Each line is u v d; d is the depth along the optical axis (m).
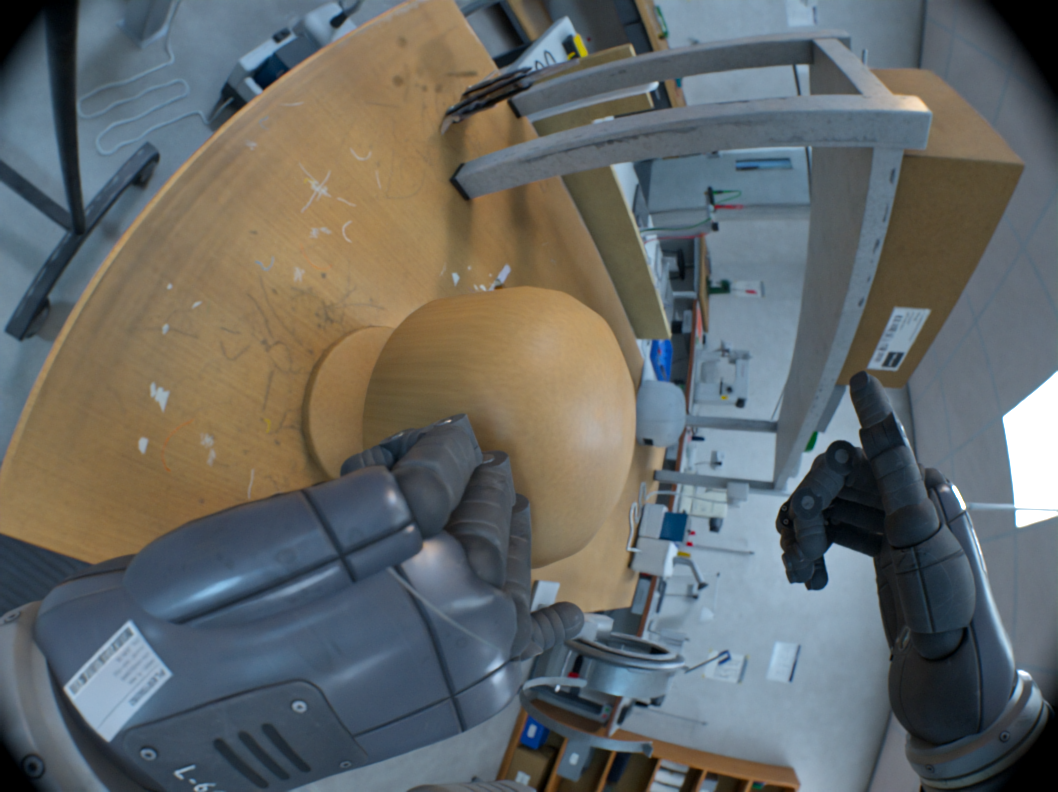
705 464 2.904
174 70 0.540
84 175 0.445
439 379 0.178
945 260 0.236
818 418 0.597
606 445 0.201
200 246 0.189
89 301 0.132
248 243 0.219
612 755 1.923
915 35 0.963
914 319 0.321
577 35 0.719
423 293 0.374
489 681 0.072
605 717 1.902
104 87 0.407
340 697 0.052
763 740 1.706
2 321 0.349
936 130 0.171
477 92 0.372
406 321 0.221
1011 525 0.830
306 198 0.252
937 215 0.206
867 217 0.246
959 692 0.055
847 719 1.480
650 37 1.424
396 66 0.296
